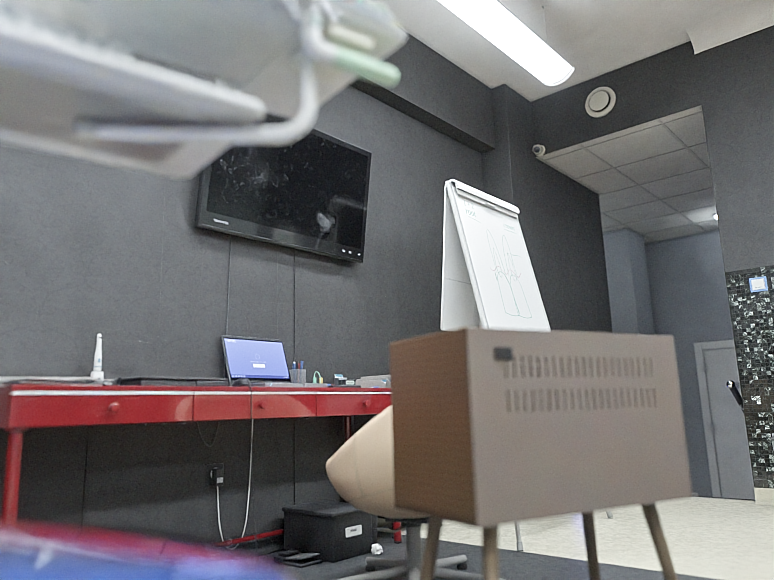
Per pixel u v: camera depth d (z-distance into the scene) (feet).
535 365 4.856
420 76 13.860
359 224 11.741
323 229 11.054
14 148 7.637
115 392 6.701
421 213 13.842
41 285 7.635
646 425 5.326
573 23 13.597
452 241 11.446
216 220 9.423
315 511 9.008
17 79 2.756
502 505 4.471
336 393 9.143
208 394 7.556
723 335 23.839
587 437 4.979
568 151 16.453
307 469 10.331
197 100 3.027
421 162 14.137
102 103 2.988
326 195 11.116
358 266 12.020
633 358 5.400
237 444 9.391
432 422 4.924
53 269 7.769
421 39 14.016
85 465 7.708
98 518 7.730
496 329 4.737
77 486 7.601
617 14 13.329
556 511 4.694
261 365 9.633
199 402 7.448
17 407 5.979
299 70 3.705
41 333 7.553
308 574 8.117
